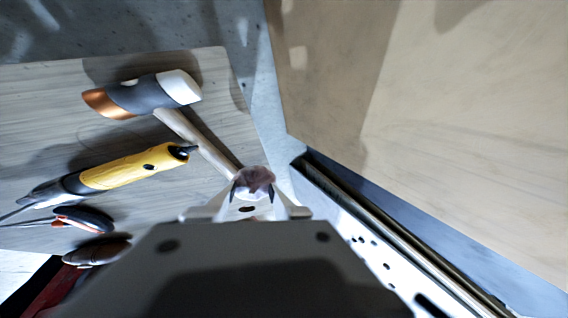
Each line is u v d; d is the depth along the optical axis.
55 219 0.264
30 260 1.463
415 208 0.567
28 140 0.166
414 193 0.464
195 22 0.564
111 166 0.175
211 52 0.148
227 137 0.226
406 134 0.390
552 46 0.187
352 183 0.874
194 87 0.147
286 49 0.598
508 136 0.253
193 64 0.152
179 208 0.332
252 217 1.433
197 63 0.152
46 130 0.163
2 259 1.343
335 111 0.557
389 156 0.467
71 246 0.338
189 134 0.184
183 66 0.151
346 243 0.063
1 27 0.470
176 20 0.549
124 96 0.132
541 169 0.243
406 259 0.655
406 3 0.269
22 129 0.157
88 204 0.257
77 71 0.135
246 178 0.158
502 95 0.237
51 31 0.499
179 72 0.135
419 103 0.331
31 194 0.175
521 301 0.406
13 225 0.251
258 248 0.053
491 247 0.366
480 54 0.233
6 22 0.466
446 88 0.284
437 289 0.585
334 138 0.648
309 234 0.066
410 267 0.654
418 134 0.366
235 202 0.372
